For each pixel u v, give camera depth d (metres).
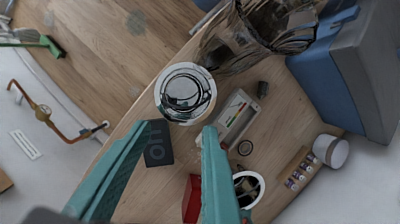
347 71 0.166
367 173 0.239
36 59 0.927
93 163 0.289
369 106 0.167
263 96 0.276
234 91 0.282
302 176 0.296
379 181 0.204
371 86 0.143
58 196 0.465
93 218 0.051
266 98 0.306
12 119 0.483
